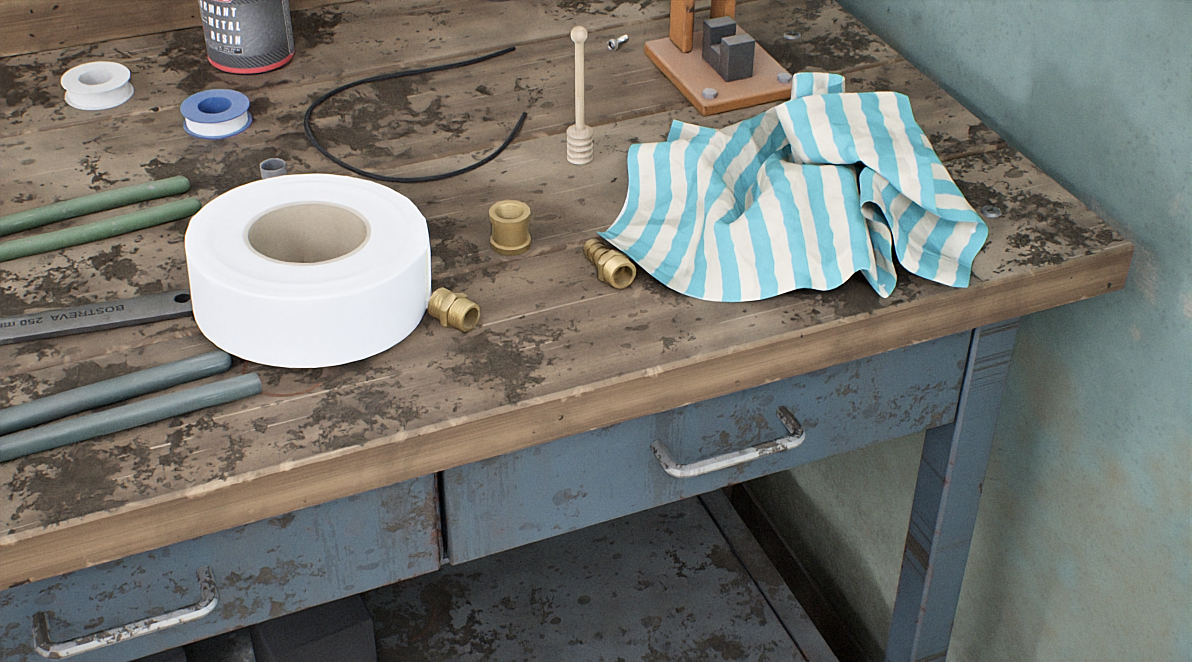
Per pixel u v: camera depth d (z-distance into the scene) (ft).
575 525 3.573
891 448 5.250
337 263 3.157
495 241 3.526
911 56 4.557
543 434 3.175
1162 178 3.664
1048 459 4.380
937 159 3.509
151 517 2.908
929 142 3.539
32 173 3.803
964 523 4.161
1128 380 3.959
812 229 3.388
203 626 3.306
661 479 3.593
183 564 3.181
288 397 3.122
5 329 3.252
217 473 2.944
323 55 4.299
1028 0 3.982
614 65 4.251
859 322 3.341
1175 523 3.925
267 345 3.122
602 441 3.442
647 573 5.530
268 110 4.054
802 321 3.319
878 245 3.406
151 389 3.116
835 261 3.361
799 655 5.231
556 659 5.218
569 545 5.641
